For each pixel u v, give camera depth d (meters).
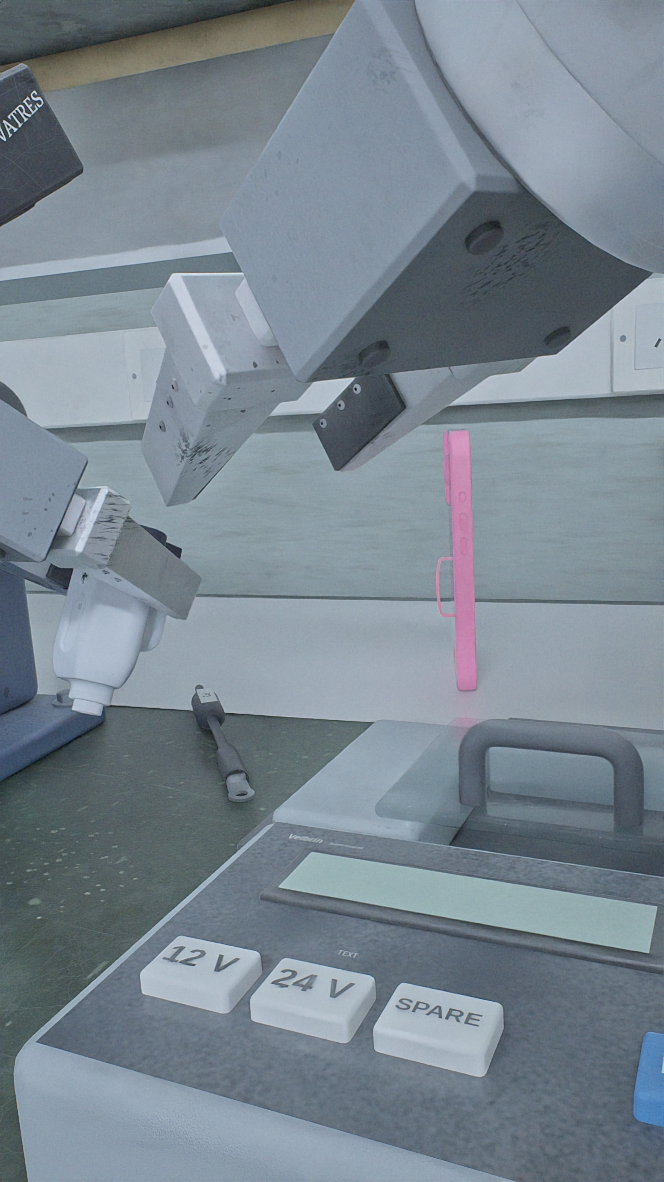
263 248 0.161
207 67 0.850
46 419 0.947
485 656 0.630
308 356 0.159
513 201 0.136
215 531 0.946
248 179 0.159
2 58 0.842
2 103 0.260
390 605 0.810
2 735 0.478
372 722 0.514
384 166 0.137
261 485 0.918
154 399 0.202
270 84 0.834
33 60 0.831
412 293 0.149
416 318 0.159
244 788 0.422
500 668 0.600
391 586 0.893
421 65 0.131
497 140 0.130
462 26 0.127
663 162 0.121
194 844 0.378
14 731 0.483
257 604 0.847
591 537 0.820
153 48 0.788
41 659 0.690
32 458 0.265
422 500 0.865
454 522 0.524
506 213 0.138
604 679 0.564
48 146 0.271
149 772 0.459
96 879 0.354
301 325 0.158
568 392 0.768
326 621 0.762
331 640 0.698
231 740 0.498
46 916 0.329
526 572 0.846
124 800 0.426
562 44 0.116
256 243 0.162
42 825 0.405
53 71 0.824
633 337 0.736
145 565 0.303
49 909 0.334
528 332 0.190
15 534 0.262
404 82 0.130
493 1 0.123
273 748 0.482
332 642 0.692
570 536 0.826
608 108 0.118
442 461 0.851
